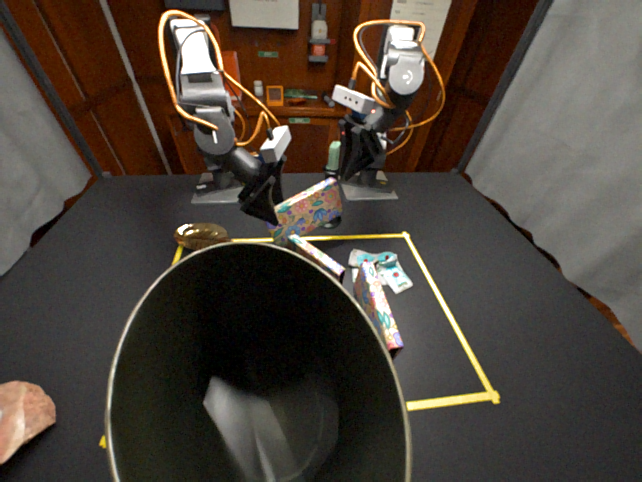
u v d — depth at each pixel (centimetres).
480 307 57.8
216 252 27.7
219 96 41.1
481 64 161.8
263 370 37.1
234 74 136.6
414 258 68.0
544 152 72.8
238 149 44.2
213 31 143.4
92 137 122.0
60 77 104.5
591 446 39.6
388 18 114.9
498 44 148.2
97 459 35.8
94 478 34.3
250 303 34.1
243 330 36.8
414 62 41.4
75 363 44.9
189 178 91.4
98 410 40.0
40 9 95.3
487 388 45.3
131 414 18.1
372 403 22.0
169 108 132.3
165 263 62.5
